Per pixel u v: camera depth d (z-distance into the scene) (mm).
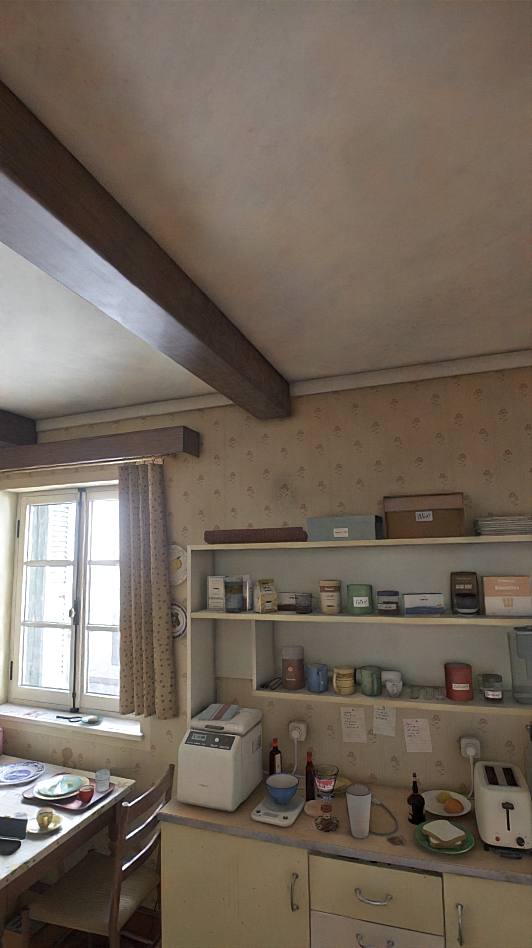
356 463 2150
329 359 2035
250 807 1765
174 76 790
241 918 1591
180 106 848
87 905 1775
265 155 965
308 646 2090
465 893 1380
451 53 755
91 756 2392
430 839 1484
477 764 1659
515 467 1923
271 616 1926
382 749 1935
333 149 952
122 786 2162
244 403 2064
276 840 1581
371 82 808
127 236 1102
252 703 2150
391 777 1907
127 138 913
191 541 2375
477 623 1667
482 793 1485
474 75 793
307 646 2092
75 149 933
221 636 2235
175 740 2249
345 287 1474
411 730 1906
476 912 1362
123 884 1901
